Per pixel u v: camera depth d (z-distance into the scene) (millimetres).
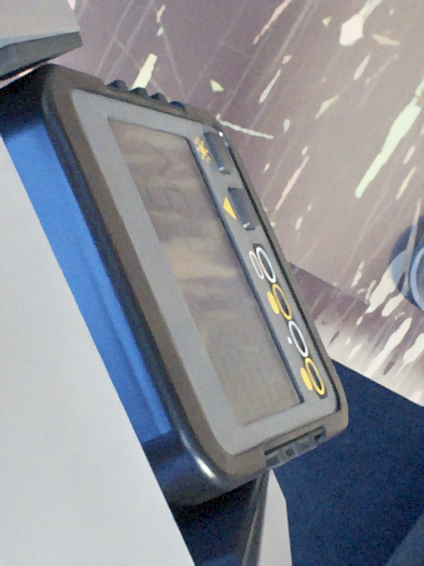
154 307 154
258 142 501
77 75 164
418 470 1452
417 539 1276
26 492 53
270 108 496
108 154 163
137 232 160
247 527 158
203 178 195
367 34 484
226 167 203
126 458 66
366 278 520
